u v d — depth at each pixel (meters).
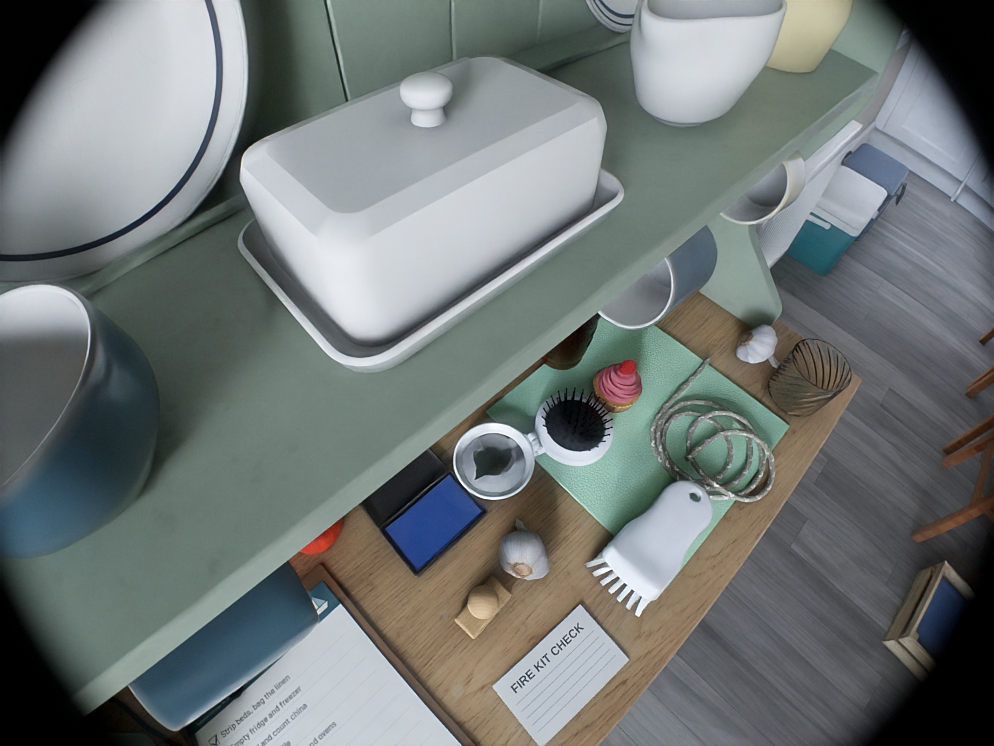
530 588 0.513
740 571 1.331
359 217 0.158
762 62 0.262
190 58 0.206
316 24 0.254
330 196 0.164
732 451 0.594
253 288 0.222
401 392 0.191
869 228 2.172
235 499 0.165
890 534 1.376
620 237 0.244
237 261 0.233
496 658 0.473
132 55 0.190
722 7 0.306
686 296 0.372
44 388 0.168
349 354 0.188
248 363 0.198
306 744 0.419
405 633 0.486
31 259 0.199
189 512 0.162
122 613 0.141
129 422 0.135
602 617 0.496
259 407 0.186
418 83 0.177
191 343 0.204
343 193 0.165
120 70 0.190
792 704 1.123
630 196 0.264
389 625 0.490
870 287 1.992
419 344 0.192
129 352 0.144
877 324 1.870
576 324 0.228
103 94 0.191
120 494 0.136
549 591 0.511
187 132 0.225
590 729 0.435
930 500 1.433
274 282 0.203
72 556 0.150
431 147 0.181
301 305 0.202
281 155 0.179
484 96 0.205
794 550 1.361
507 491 0.559
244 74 0.221
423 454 0.597
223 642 0.211
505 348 0.203
